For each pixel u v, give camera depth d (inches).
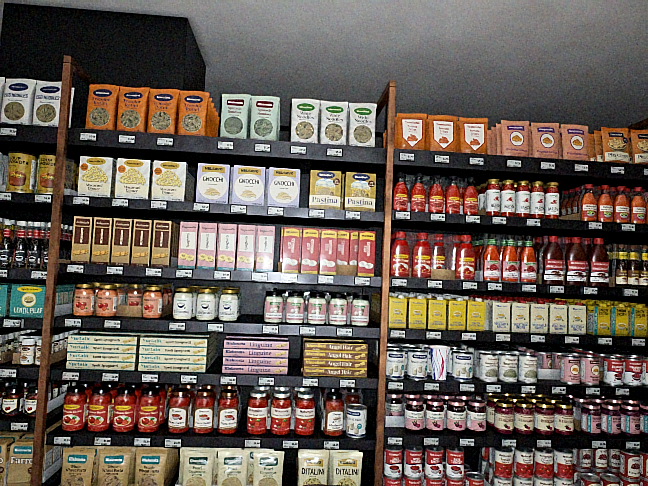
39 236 77.29
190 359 75.42
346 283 77.34
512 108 123.61
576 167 80.94
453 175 89.42
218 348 91.18
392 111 76.95
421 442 76.85
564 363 81.12
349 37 90.27
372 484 84.25
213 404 76.39
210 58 101.94
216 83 115.58
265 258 77.16
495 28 84.75
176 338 75.41
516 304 80.06
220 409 75.74
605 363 82.14
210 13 83.92
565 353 83.86
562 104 119.34
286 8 81.26
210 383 74.63
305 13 82.57
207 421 75.31
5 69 82.53
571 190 88.44
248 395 91.13
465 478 81.27
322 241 78.11
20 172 75.17
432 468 77.60
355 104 81.22
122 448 76.92
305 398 78.66
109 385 77.97
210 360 82.30
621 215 82.40
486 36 87.67
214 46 96.34
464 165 79.72
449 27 85.10
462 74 104.40
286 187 78.07
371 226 89.08
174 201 75.76
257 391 77.65
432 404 78.42
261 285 92.48
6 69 82.55
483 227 86.04
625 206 82.55
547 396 85.55
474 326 79.25
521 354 82.08
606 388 79.77
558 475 79.72
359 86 113.57
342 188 81.19
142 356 74.75
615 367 80.91
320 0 78.43
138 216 89.48
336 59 99.78
